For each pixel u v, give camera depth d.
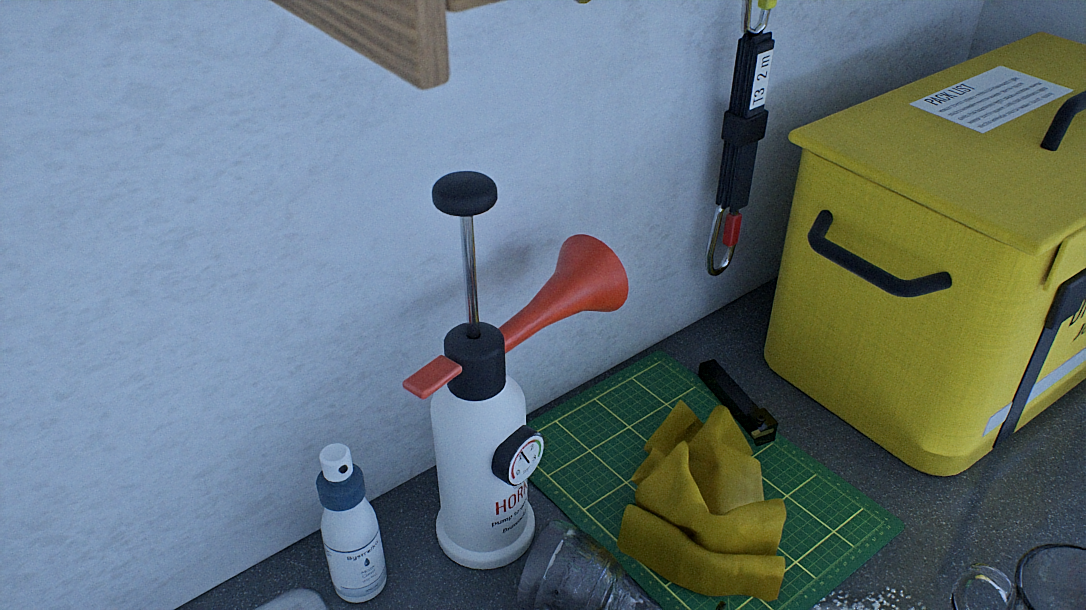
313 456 0.721
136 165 0.519
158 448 0.623
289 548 0.753
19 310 0.516
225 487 0.678
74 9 0.460
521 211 0.736
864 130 0.784
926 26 1.001
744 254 0.990
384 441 0.766
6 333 0.518
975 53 1.092
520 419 0.667
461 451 0.661
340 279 0.652
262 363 0.644
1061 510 0.781
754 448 0.838
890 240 0.744
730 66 0.817
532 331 0.680
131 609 0.677
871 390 0.822
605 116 0.745
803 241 0.823
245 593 0.719
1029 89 0.849
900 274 0.748
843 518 0.772
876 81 0.990
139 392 0.592
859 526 0.765
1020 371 0.765
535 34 0.657
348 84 0.580
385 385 0.734
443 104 0.635
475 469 0.670
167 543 0.669
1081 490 0.799
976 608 0.704
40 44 0.458
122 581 0.659
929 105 0.822
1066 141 0.765
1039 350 0.761
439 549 0.752
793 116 0.921
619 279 0.714
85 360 0.557
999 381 0.745
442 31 0.317
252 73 0.536
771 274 1.049
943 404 0.763
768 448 0.838
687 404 0.886
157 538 0.660
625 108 0.756
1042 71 0.884
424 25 0.311
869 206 0.749
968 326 0.714
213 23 0.507
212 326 0.603
